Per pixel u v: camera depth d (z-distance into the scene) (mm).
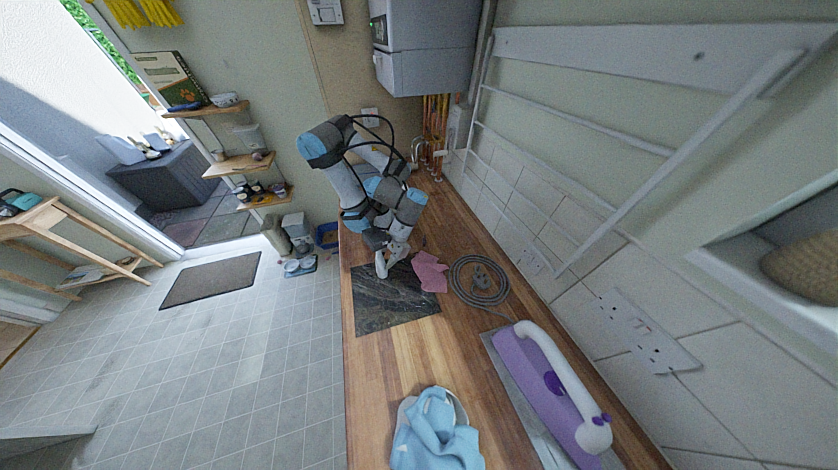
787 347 233
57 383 1207
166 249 1759
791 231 270
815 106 193
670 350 332
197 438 1032
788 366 236
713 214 266
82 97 1923
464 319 563
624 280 384
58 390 1182
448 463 331
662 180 284
